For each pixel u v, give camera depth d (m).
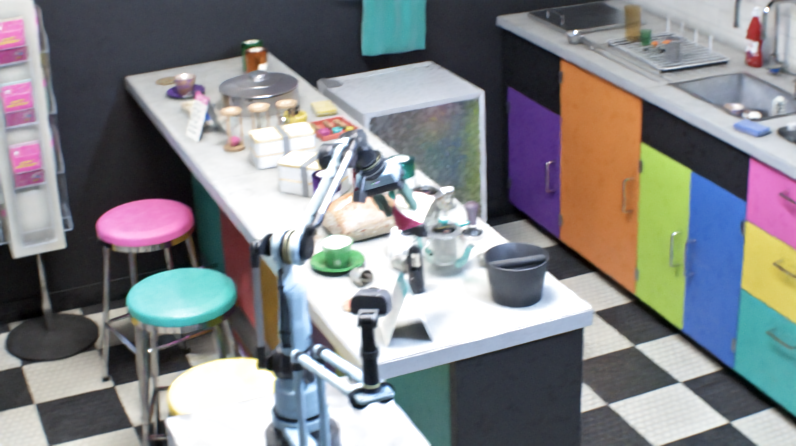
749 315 4.237
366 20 5.194
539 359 3.065
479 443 3.084
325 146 2.707
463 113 4.778
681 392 4.424
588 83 4.943
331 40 5.243
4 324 5.095
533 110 5.411
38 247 4.721
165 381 4.651
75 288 5.169
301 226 2.573
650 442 4.155
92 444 4.280
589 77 4.926
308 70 5.250
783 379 4.114
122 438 4.310
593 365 4.627
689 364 4.594
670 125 4.471
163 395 4.562
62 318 5.077
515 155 5.651
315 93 4.635
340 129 4.232
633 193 4.795
